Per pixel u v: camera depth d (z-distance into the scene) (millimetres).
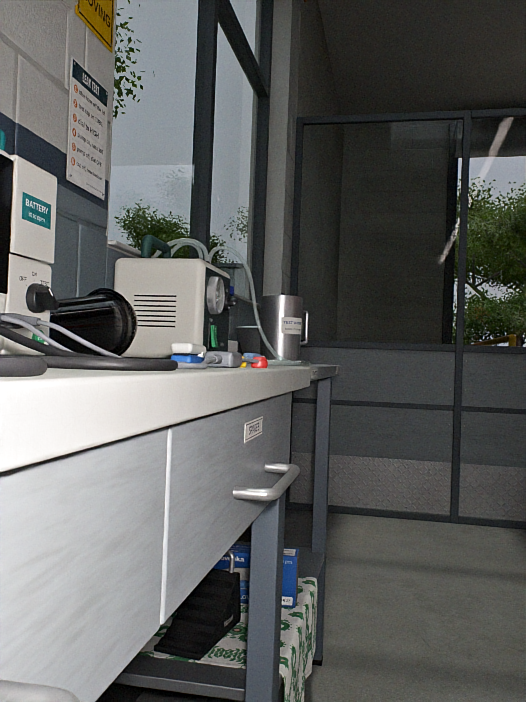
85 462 305
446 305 6810
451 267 6810
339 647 2010
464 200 3672
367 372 3768
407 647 2030
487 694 1764
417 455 3703
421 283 6923
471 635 2141
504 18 4799
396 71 5713
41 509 268
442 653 1999
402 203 6982
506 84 5903
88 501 309
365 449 3760
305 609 1459
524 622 2270
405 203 6976
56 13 1170
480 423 3641
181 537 451
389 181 7015
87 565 311
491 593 2544
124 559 354
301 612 1429
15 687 232
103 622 331
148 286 1178
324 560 1890
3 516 242
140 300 1180
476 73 5702
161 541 412
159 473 404
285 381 770
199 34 2501
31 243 749
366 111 6638
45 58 1138
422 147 6956
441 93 6141
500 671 1899
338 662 1911
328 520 3595
